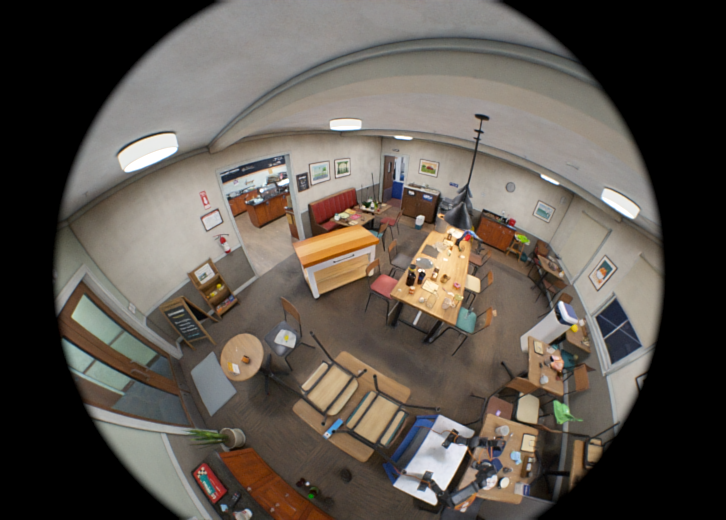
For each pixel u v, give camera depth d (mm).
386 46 230
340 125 1687
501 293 2948
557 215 2661
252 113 707
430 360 2066
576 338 1164
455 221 1274
